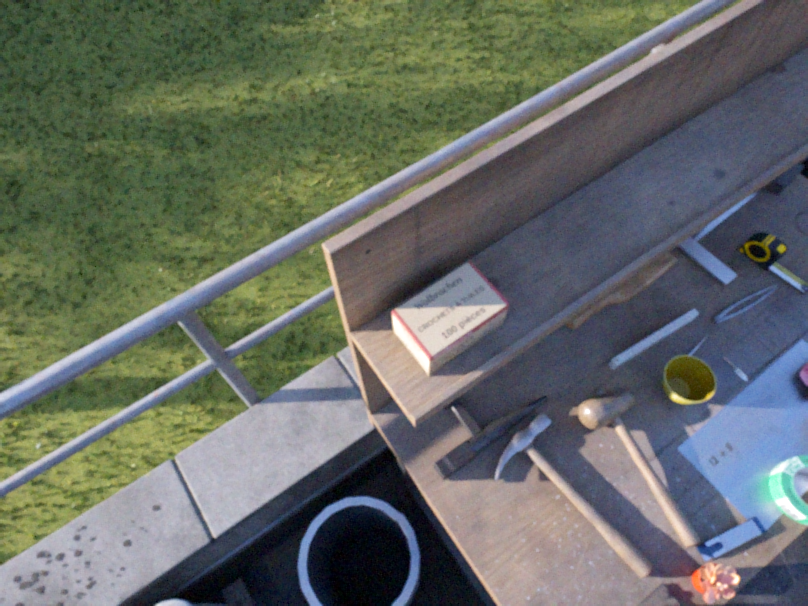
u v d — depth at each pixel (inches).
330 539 66.87
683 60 33.90
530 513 45.22
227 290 46.09
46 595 56.05
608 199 38.64
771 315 52.55
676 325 51.00
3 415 41.69
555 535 44.45
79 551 57.70
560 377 50.30
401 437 48.21
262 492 59.83
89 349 43.14
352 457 68.18
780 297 53.37
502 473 46.67
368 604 72.35
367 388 43.78
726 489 45.70
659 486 44.78
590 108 31.51
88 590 56.13
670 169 39.67
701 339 51.64
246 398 62.62
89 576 56.69
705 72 37.08
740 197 38.00
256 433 62.70
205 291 45.28
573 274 36.05
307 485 65.67
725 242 56.26
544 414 47.69
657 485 44.82
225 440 62.44
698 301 53.38
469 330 31.44
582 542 44.18
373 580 73.57
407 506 77.34
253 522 63.84
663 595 41.99
